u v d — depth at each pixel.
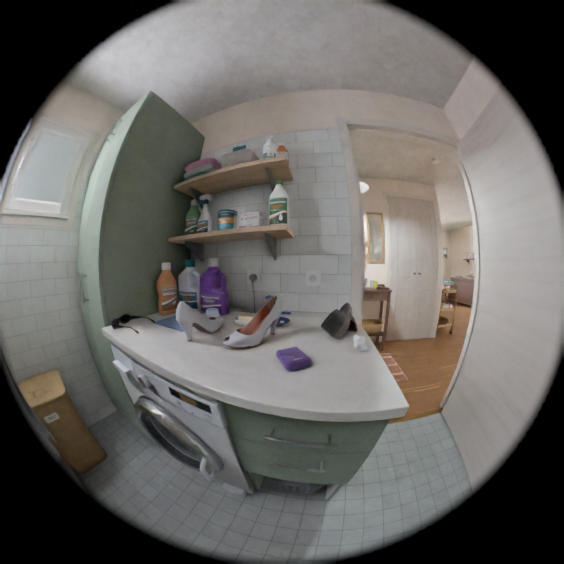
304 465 0.271
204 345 0.455
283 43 0.344
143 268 0.663
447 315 2.681
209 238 0.801
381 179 1.999
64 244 0.457
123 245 0.543
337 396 0.251
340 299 0.810
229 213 0.800
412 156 1.295
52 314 0.356
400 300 2.042
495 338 0.365
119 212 0.498
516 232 0.239
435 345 1.653
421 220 1.887
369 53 0.308
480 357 0.450
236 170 0.705
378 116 0.669
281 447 0.282
